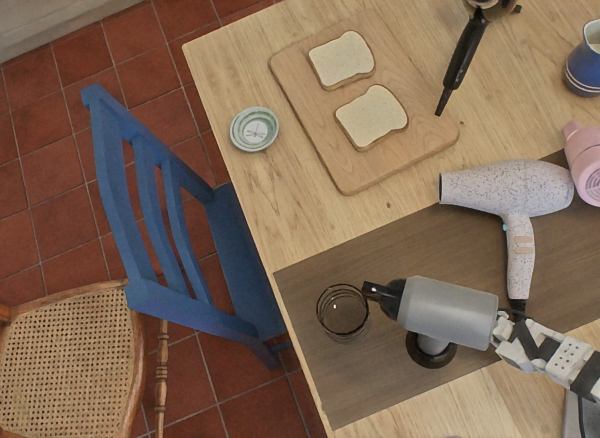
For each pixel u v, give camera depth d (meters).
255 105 1.085
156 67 2.141
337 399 0.868
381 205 0.969
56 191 2.017
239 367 1.683
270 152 1.043
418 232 0.940
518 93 1.001
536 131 0.970
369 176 0.968
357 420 0.852
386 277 0.922
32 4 2.078
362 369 0.877
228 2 2.196
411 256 0.928
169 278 0.938
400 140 0.983
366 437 0.842
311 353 0.899
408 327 0.633
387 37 1.064
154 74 2.131
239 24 1.163
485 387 0.839
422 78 1.019
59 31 2.253
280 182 1.018
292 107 1.063
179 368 1.713
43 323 1.347
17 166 2.086
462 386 0.845
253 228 0.994
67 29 2.258
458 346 0.866
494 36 1.051
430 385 0.852
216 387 1.674
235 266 1.312
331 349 0.896
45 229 1.969
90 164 2.034
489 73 1.025
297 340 0.911
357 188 0.966
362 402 0.860
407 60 1.038
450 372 0.854
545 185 0.842
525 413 0.818
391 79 1.029
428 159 0.985
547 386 0.826
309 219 0.982
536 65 1.015
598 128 0.868
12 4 2.040
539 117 0.978
